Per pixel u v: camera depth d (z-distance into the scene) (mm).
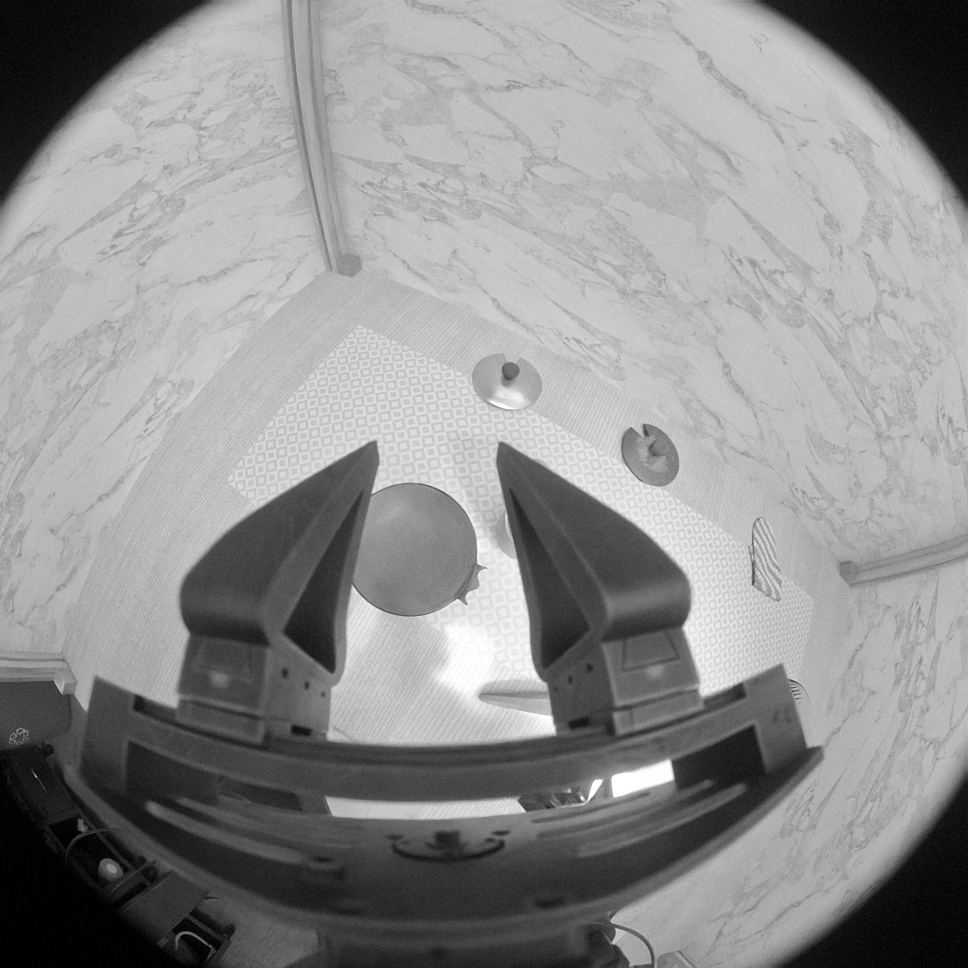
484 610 442
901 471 299
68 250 133
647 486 534
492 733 388
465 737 383
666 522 517
